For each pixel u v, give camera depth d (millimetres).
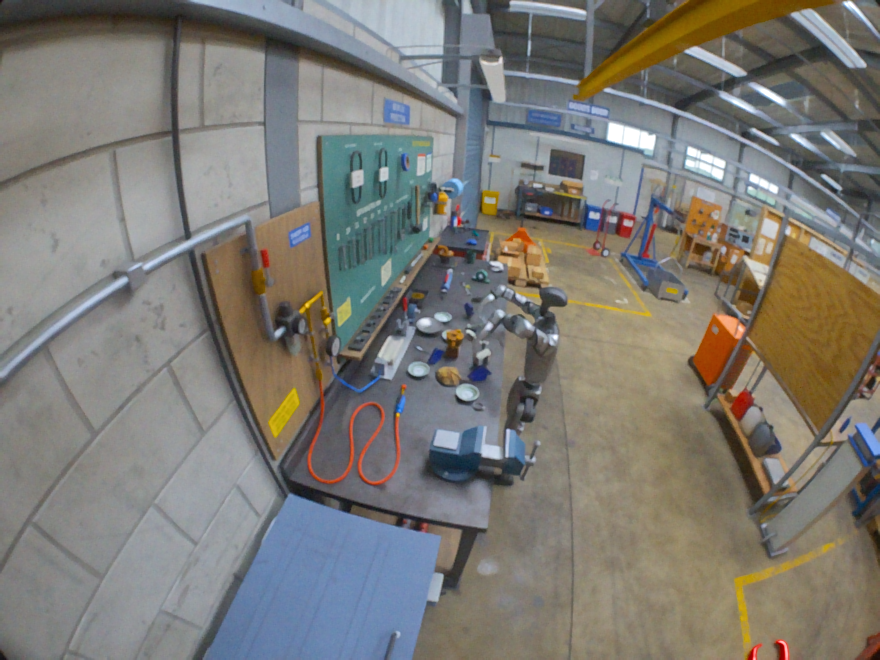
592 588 1333
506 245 5112
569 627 1151
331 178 1049
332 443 1159
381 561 781
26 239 185
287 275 914
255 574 675
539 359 1511
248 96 578
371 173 1377
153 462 476
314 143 922
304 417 1122
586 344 3446
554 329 1469
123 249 384
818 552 911
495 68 1242
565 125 9721
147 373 473
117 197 346
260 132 667
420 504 974
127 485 396
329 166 1016
